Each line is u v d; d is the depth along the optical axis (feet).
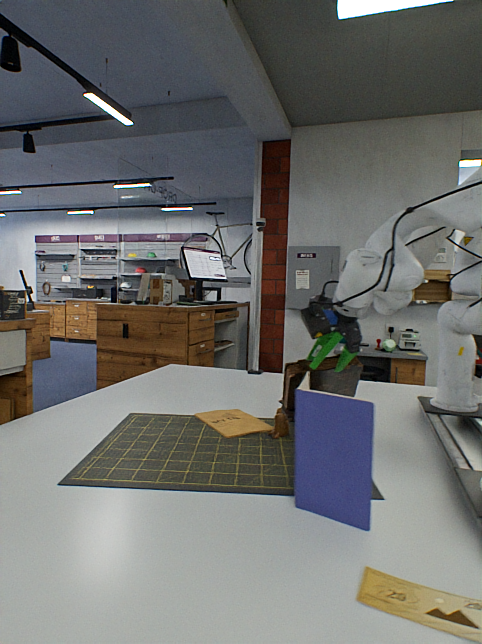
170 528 2.090
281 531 2.092
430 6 6.226
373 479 2.710
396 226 2.613
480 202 2.370
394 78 8.325
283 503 2.369
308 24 6.725
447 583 1.747
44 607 1.555
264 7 6.352
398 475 2.781
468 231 2.497
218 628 1.481
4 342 4.091
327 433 2.170
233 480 2.618
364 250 2.660
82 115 13.369
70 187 23.437
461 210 2.415
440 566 1.856
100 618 1.511
